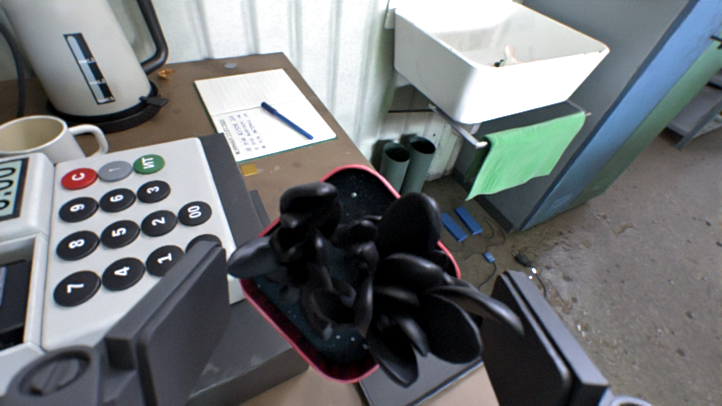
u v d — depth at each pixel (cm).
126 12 67.7
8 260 28.0
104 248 28.4
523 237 153.3
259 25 81.2
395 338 9.1
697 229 170.8
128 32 69.8
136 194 32.3
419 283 8.3
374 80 109.8
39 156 32.5
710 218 178.1
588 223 164.6
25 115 59.3
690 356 122.7
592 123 107.5
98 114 56.6
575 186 137.5
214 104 66.7
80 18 48.5
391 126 129.4
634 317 131.2
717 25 93.8
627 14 91.7
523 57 111.7
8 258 27.9
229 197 39.7
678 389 113.9
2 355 21.6
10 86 64.5
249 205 39.2
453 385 36.9
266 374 30.5
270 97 70.8
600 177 146.3
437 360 38.1
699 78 117.8
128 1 67.3
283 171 57.1
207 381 26.4
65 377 5.6
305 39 89.1
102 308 25.0
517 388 8.1
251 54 86.3
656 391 112.6
